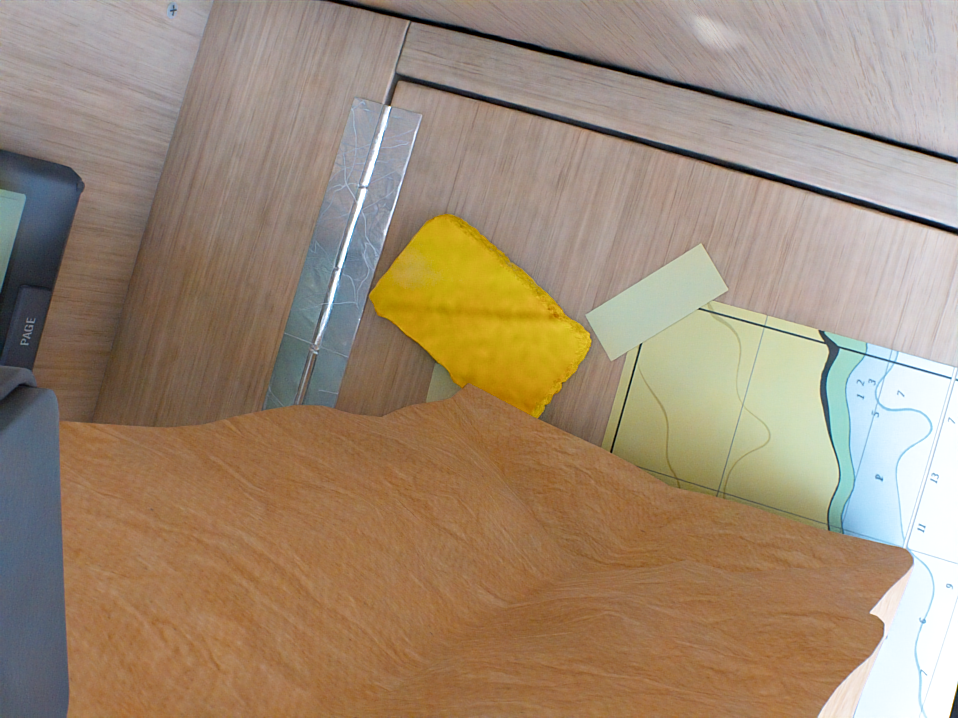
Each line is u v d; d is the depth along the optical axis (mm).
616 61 461
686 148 459
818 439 441
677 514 429
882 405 435
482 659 240
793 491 443
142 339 526
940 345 429
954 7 262
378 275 494
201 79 521
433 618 278
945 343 429
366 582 266
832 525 439
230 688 203
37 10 430
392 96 499
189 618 210
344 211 498
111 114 484
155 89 504
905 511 431
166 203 524
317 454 325
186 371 519
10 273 436
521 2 406
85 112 470
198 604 216
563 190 472
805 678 248
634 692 224
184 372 519
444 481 344
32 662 99
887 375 434
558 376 460
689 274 456
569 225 471
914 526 430
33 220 439
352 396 496
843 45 329
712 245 455
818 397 442
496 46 481
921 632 428
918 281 432
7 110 433
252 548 245
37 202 438
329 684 222
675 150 470
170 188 523
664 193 460
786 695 238
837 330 440
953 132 392
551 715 209
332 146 501
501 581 319
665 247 460
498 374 468
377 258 493
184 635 205
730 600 301
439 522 323
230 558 235
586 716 211
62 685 106
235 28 516
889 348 435
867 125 429
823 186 443
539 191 475
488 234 480
